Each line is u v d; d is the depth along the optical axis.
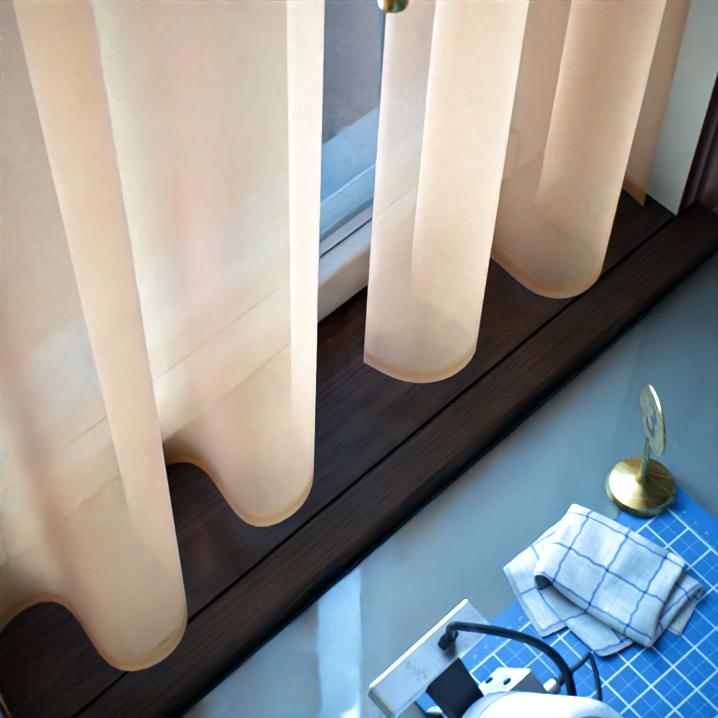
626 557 1.306
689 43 1.356
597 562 1.303
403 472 1.346
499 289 1.455
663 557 1.310
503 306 1.445
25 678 1.236
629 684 1.265
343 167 1.532
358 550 1.317
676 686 1.265
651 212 1.510
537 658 1.276
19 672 1.239
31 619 1.264
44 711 1.222
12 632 1.257
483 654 1.277
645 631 1.275
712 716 1.252
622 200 1.517
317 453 1.355
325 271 1.363
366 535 1.314
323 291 1.369
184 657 1.249
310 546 1.305
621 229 1.498
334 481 1.340
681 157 1.453
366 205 1.459
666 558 1.309
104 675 1.239
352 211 1.401
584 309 1.445
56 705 1.225
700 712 1.254
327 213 1.399
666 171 1.481
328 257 1.372
